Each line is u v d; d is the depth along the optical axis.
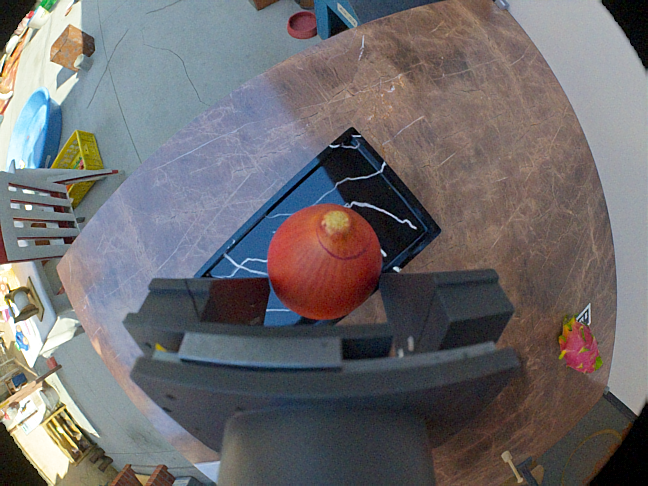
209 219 0.330
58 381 1.452
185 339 0.063
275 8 1.057
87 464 1.262
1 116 1.137
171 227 0.334
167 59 1.108
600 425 0.456
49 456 0.809
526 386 0.335
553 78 0.277
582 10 0.110
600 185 0.290
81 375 1.387
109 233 0.341
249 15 1.067
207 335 0.064
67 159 1.123
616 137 0.202
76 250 0.350
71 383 1.421
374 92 0.304
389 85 0.301
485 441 0.351
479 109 0.297
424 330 0.091
